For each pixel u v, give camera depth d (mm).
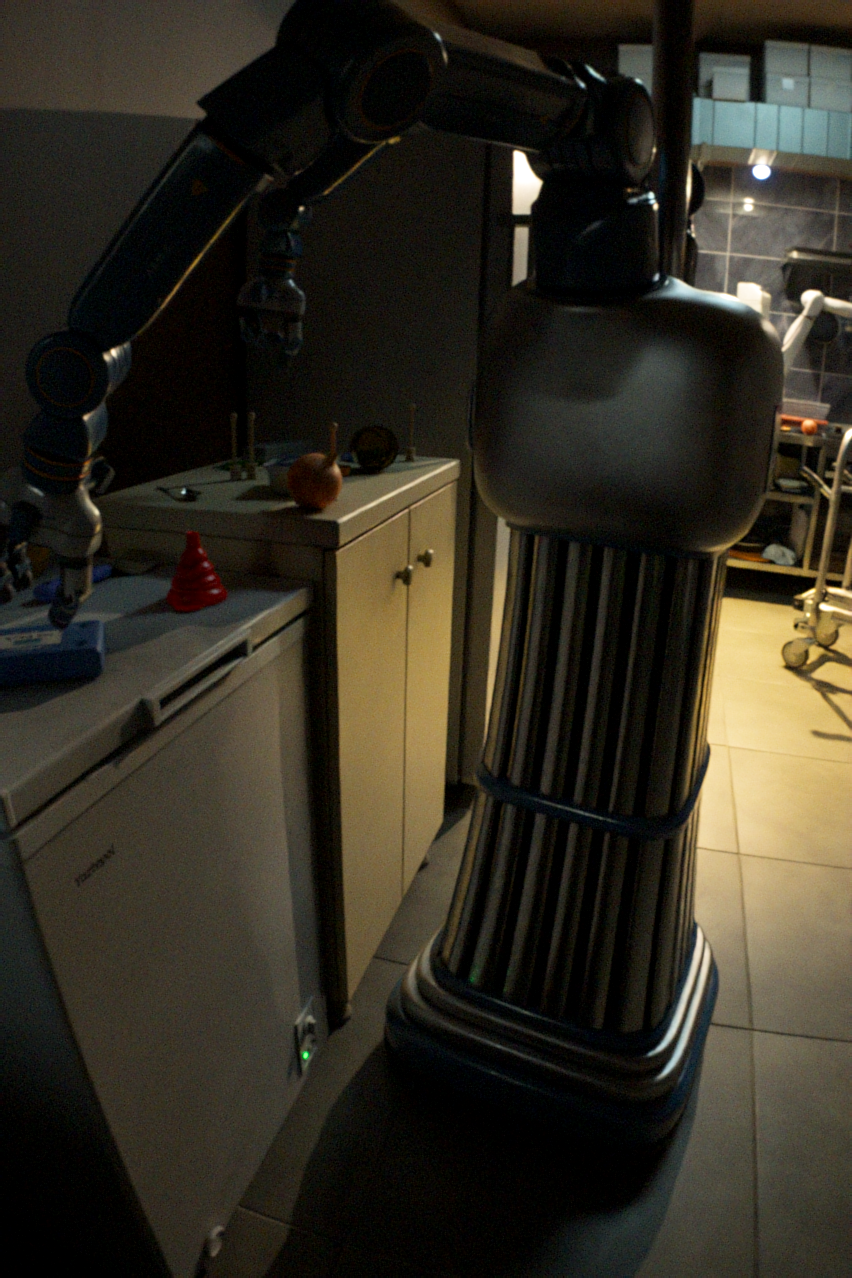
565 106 585
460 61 475
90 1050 628
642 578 869
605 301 738
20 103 1024
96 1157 679
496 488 882
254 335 1136
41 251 1165
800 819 2010
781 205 3737
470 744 2016
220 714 816
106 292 493
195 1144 835
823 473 3662
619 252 719
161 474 1641
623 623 918
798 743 2428
